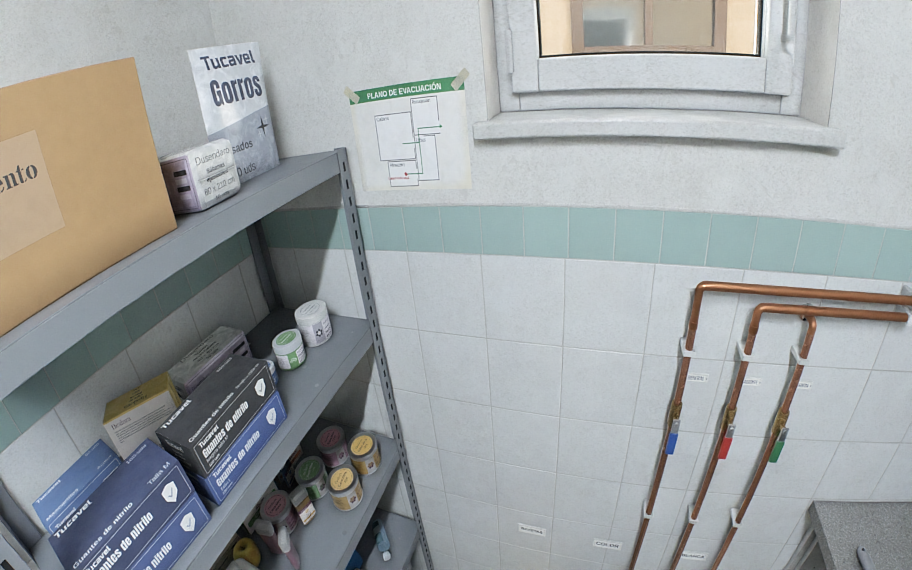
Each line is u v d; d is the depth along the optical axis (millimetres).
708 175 658
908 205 503
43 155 346
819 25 520
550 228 821
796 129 539
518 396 1036
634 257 777
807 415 745
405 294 1034
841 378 679
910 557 586
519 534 1294
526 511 1226
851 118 506
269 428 744
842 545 690
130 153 461
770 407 778
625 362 880
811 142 534
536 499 1184
